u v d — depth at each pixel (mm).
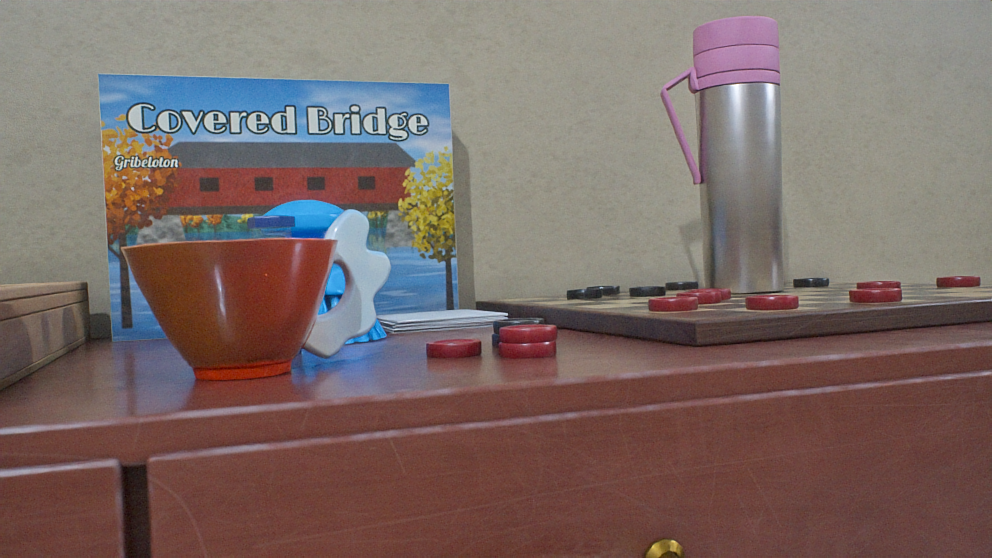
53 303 591
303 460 356
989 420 464
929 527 453
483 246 907
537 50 922
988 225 1109
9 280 774
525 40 918
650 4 961
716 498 415
